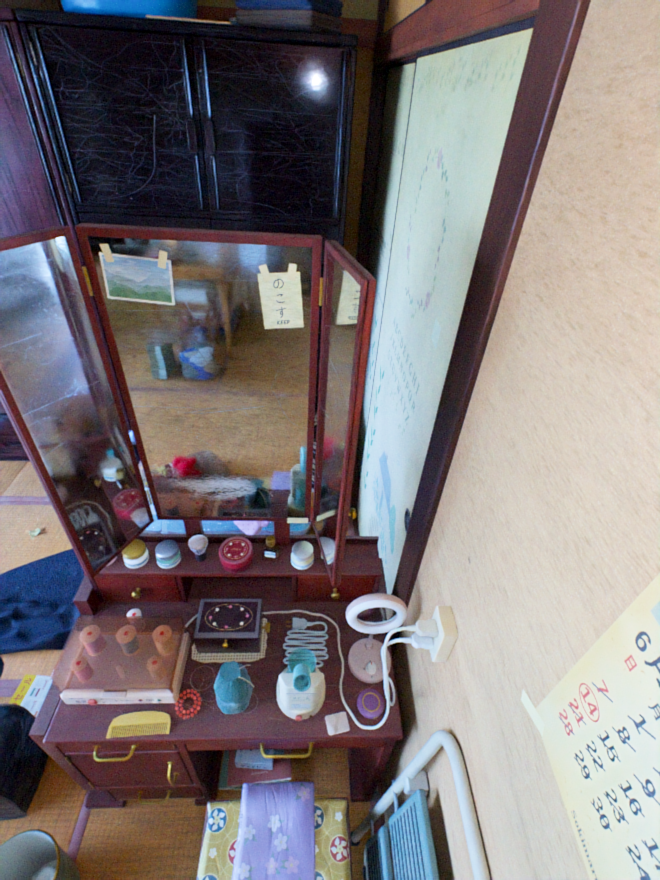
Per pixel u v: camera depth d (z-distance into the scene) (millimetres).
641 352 350
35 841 1105
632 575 354
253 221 1709
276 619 1139
